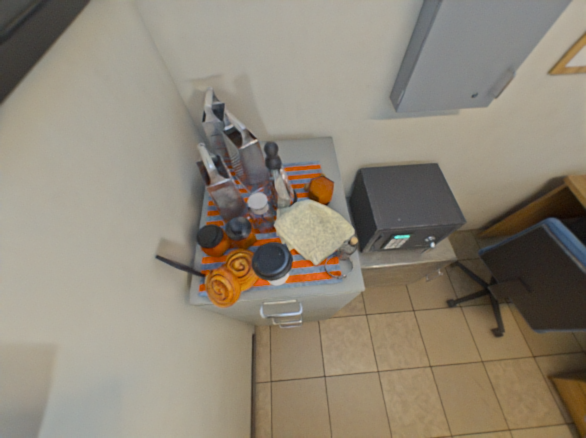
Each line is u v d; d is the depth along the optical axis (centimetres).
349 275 61.4
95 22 38.7
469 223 173.8
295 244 62.9
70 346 30.4
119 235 40.4
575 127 93.8
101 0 40.5
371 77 68.8
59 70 31.8
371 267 107.2
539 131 94.2
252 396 127.1
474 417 128.4
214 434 74.4
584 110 86.4
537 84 75.2
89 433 32.1
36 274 27.1
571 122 91.2
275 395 134.1
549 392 133.5
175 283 57.7
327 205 71.7
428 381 136.6
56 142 30.6
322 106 76.1
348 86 70.7
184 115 70.4
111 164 39.8
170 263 48.9
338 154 96.8
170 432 50.8
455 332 149.0
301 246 62.8
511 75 63.1
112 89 41.4
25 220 26.4
